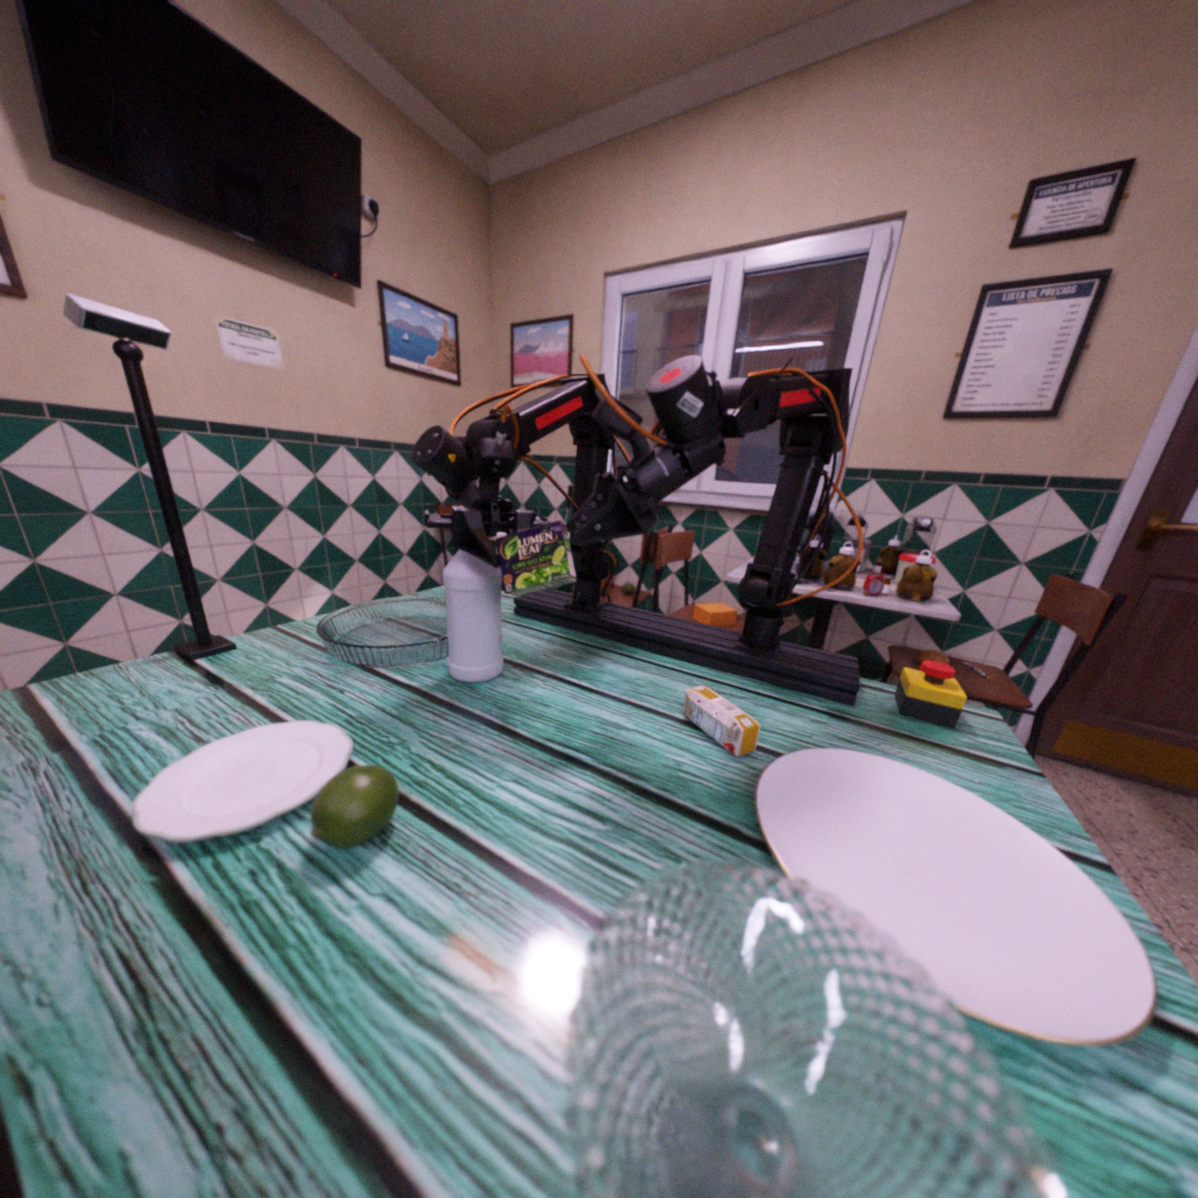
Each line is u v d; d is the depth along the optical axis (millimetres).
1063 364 1494
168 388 1520
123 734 469
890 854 367
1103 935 303
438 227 2263
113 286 1365
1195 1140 217
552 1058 232
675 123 1924
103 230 1325
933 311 1639
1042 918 319
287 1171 190
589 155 2149
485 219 2502
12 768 411
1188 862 1303
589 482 792
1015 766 517
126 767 422
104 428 1411
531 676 664
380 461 2258
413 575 2592
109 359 1390
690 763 483
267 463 1825
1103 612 1161
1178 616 1509
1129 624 1582
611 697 617
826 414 626
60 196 1246
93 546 1445
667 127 1944
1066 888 340
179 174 1360
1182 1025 266
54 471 1341
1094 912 319
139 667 614
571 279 2357
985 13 1401
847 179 1673
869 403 1810
